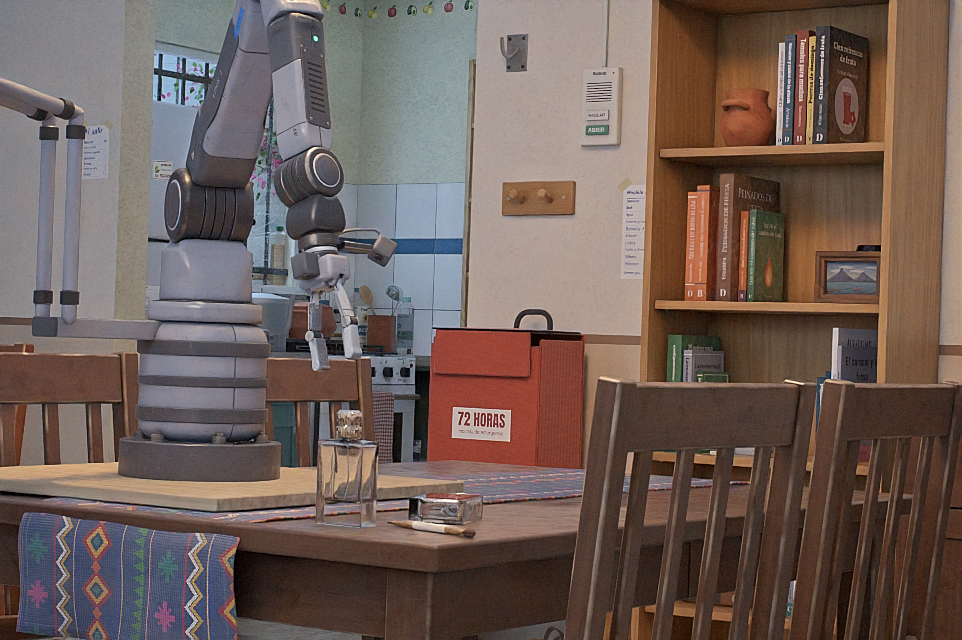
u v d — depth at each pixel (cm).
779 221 433.1
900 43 399.9
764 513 255.8
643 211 461.8
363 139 816.6
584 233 470.9
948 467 280.1
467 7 788.6
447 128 792.6
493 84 487.0
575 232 472.3
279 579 216.6
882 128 427.6
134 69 562.6
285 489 238.4
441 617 204.4
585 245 470.6
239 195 253.4
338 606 211.8
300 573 214.9
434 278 793.9
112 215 559.7
